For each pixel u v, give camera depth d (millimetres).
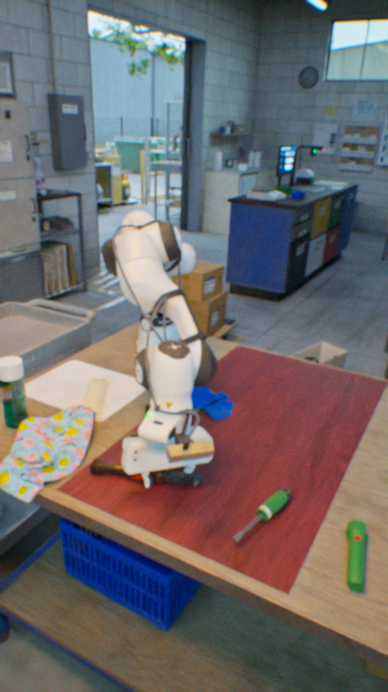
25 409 1325
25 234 3980
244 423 1391
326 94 7857
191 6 6257
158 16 5755
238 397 1522
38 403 1457
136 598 1484
